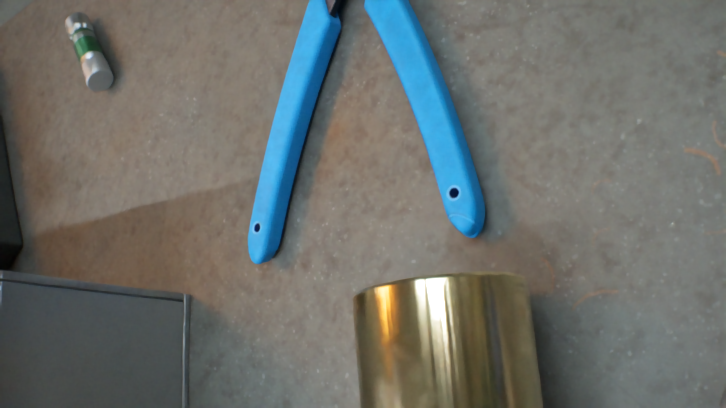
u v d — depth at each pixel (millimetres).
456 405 138
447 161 186
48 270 324
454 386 139
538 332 171
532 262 176
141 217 283
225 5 275
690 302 150
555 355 167
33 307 203
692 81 158
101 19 339
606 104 171
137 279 277
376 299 152
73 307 214
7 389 191
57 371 205
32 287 204
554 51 183
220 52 271
